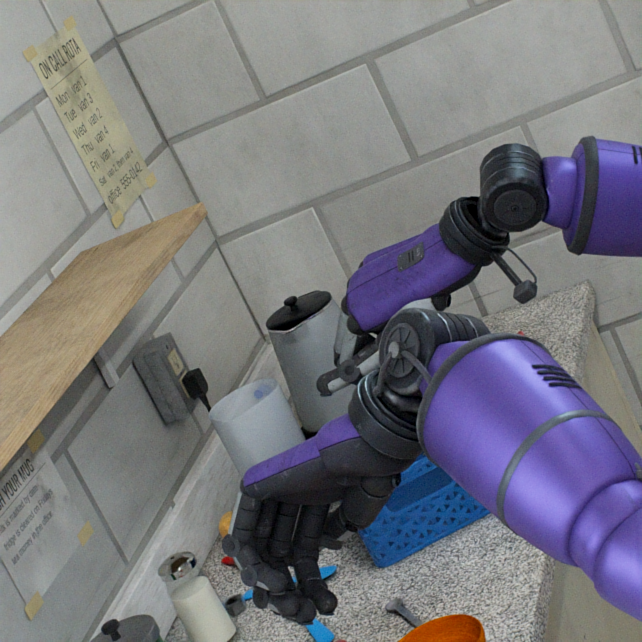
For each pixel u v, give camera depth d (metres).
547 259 2.878
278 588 1.657
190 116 2.915
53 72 2.624
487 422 1.402
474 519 2.208
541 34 2.731
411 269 2.081
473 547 2.142
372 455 1.584
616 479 1.335
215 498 2.602
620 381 2.939
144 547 2.393
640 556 1.275
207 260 2.939
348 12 2.784
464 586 2.057
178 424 2.620
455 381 1.440
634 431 2.885
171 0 2.839
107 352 2.486
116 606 2.255
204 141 2.928
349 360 2.108
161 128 2.936
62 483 2.238
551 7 2.710
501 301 2.926
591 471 1.337
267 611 2.246
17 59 2.532
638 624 2.445
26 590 2.076
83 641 2.164
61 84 2.635
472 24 2.748
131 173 2.762
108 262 2.334
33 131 2.504
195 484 2.555
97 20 2.847
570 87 2.755
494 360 1.435
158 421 2.561
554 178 1.994
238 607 2.277
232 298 2.981
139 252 2.300
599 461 1.343
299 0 2.793
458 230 2.036
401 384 1.535
